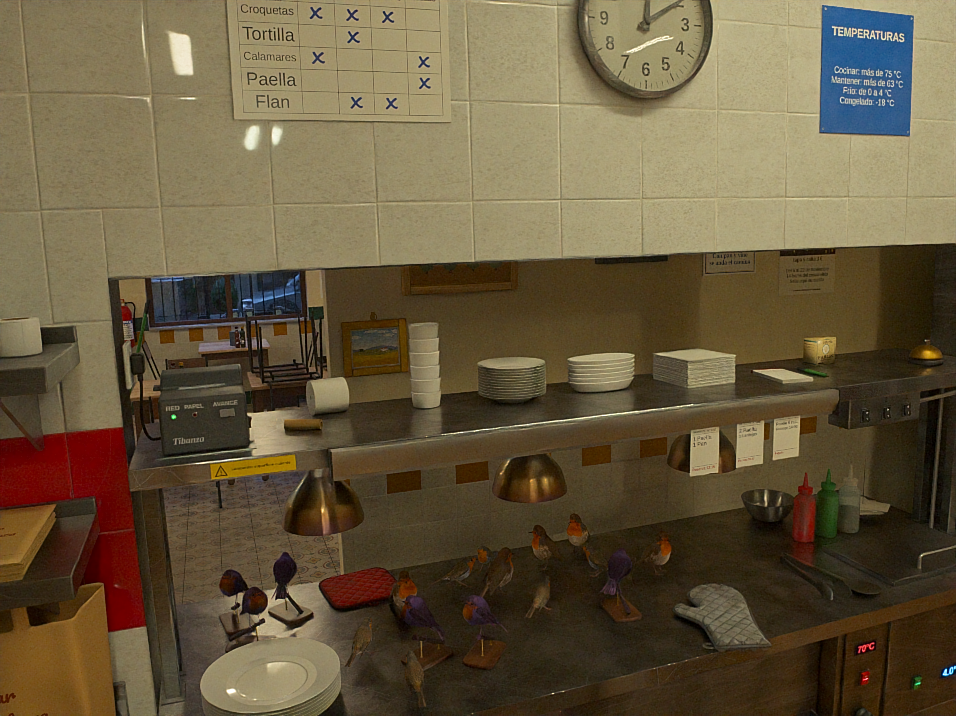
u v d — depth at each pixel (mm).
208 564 4333
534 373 1749
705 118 1737
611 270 3396
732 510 2472
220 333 8395
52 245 1332
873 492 4119
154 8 1334
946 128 1988
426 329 1705
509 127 1584
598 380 1836
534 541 2074
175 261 1405
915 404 1938
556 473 1750
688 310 3559
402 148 1516
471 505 3322
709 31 1665
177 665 1519
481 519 3347
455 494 3290
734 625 1699
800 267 3738
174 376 1506
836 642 1797
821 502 2216
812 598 1864
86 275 1357
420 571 2096
